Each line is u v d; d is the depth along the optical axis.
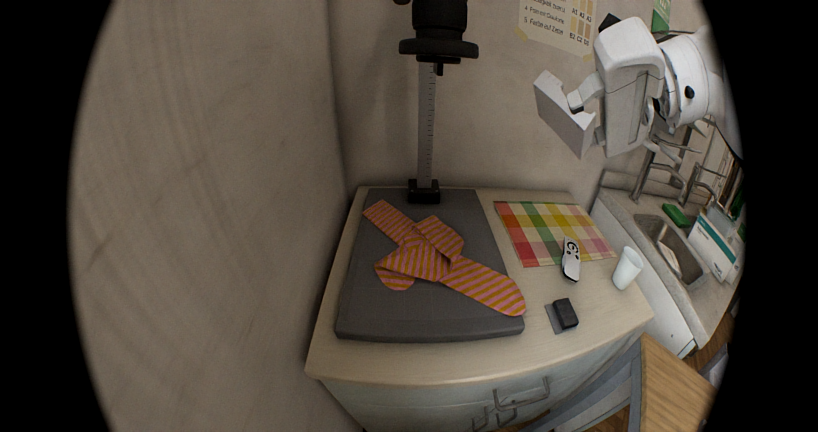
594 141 0.221
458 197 0.566
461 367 0.280
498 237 0.483
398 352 0.301
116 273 0.050
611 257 0.405
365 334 0.300
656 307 0.318
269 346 0.248
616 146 0.198
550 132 0.549
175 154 0.109
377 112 0.550
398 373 0.278
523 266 0.413
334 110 0.529
